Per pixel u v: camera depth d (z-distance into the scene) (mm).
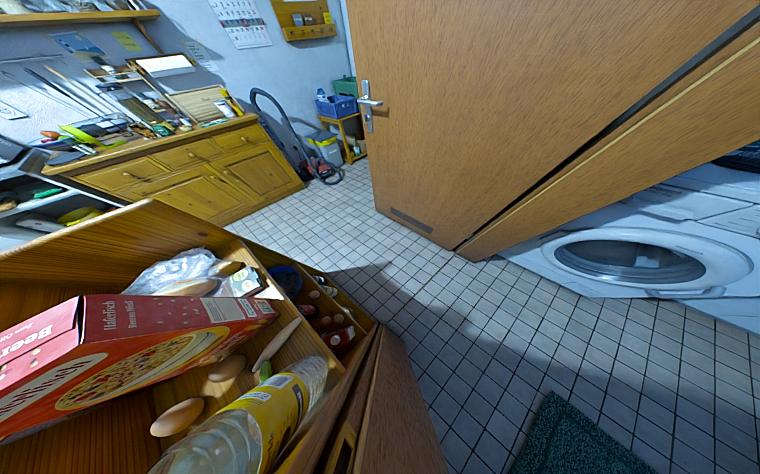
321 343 304
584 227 662
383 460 160
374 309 997
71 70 845
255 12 1079
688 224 481
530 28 308
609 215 581
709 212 437
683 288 577
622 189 403
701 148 298
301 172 1948
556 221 563
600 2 252
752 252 447
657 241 524
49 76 822
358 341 564
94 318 134
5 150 785
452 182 702
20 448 175
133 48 907
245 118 1112
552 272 956
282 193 1739
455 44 387
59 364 116
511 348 828
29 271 271
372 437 175
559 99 348
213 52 1083
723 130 274
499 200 620
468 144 540
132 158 932
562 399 699
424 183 822
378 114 688
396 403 271
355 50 551
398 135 702
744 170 417
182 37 978
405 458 182
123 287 379
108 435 216
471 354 826
